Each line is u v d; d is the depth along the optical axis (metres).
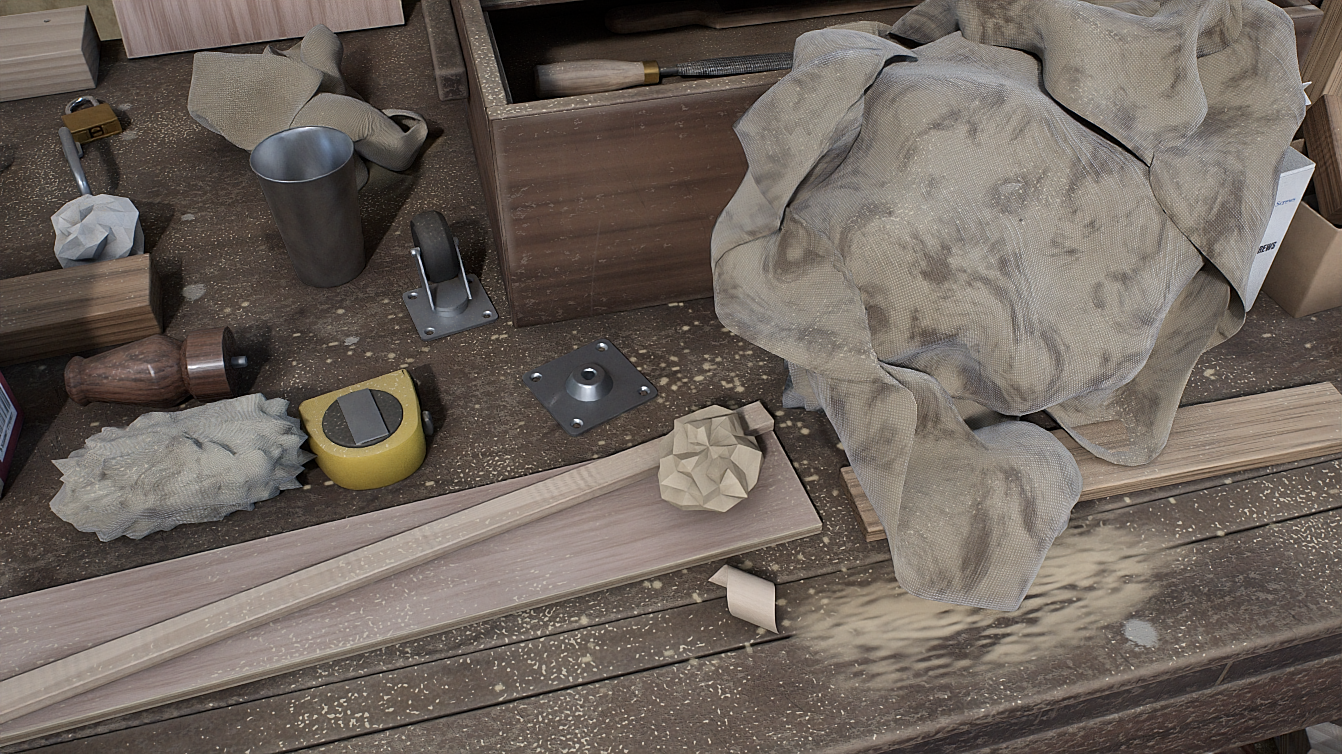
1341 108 0.824
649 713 0.597
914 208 0.639
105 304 0.785
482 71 0.733
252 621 0.619
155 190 0.934
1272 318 0.819
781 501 0.687
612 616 0.640
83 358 0.739
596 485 0.685
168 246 0.881
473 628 0.634
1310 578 0.657
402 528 0.673
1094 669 0.615
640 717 0.595
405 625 0.625
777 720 0.594
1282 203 0.751
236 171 0.953
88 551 0.672
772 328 0.634
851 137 0.674
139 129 1.000
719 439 0.663
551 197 0.742
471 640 0.629
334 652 0.614
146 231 0.894
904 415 0.589
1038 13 0.701
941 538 0.614
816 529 0.677
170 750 0.582
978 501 0.613
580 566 0.653
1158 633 0.631
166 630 0.612
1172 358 0.723
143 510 0.656
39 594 0.639
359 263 0.849
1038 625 0.635
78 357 0.736
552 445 0.732
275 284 0.848
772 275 0.659
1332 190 0.806
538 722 0.593
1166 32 0.682
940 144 0.654
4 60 1.010
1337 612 0.640
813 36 0.715
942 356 0.683
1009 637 0.629
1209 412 0.736
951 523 0.614
